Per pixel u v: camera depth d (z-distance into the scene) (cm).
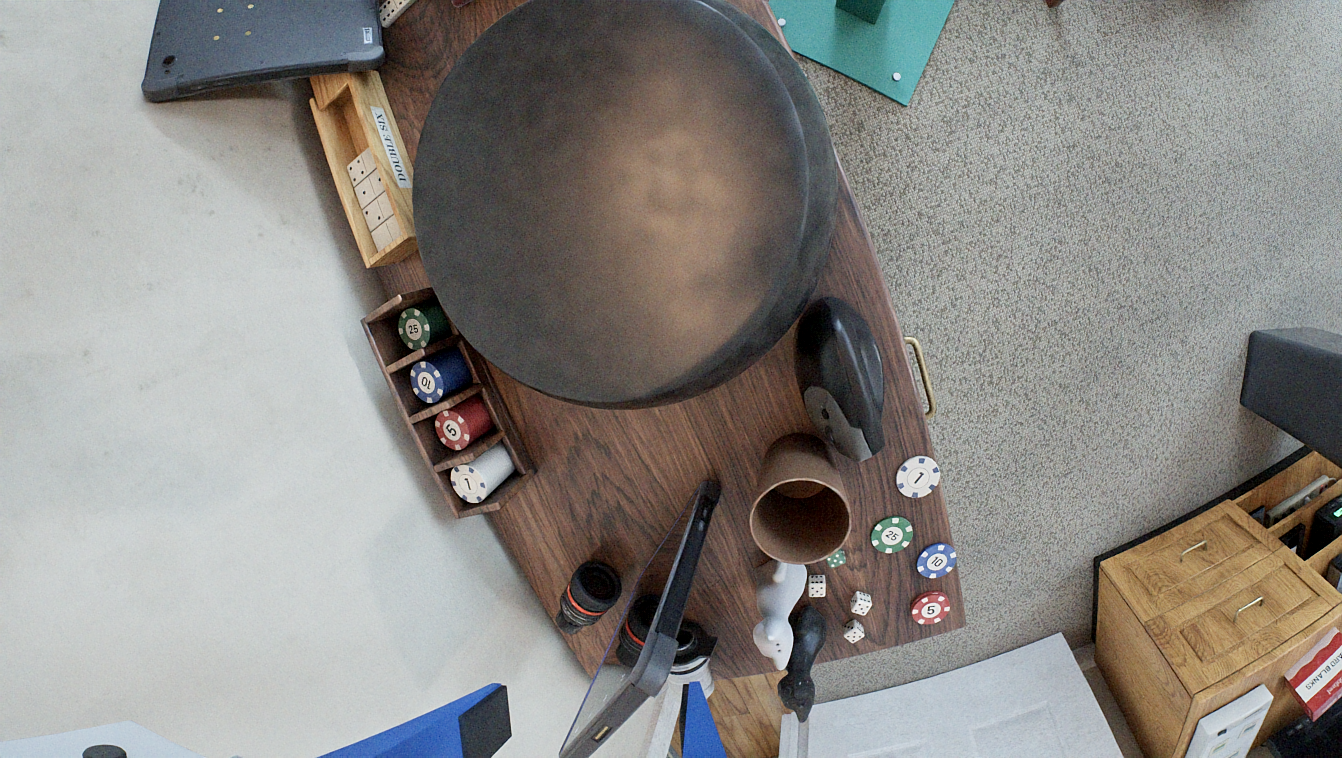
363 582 35.6
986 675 121.9
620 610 50.5
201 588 23.0
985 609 124.5
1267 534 71.0
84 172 20.2
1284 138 67.1
